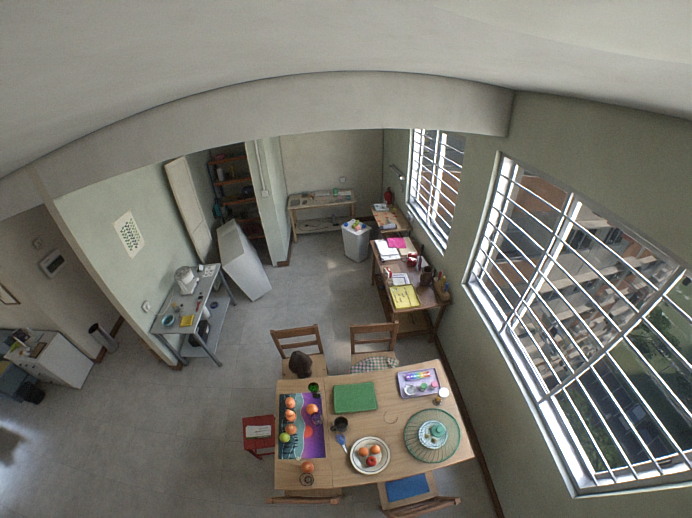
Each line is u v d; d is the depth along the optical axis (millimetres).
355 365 2042
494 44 307
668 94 208
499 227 1615
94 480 1179
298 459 1191
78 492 1043
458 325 2121
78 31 103
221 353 2620
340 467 1155
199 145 1042
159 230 2349
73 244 1207
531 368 1248
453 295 2203
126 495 1173
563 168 833
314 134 3828
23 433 1250
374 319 3018
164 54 254
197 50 290
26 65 102
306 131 1096
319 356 2143
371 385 1589
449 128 1141
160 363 2422
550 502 750
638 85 238
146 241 2103
